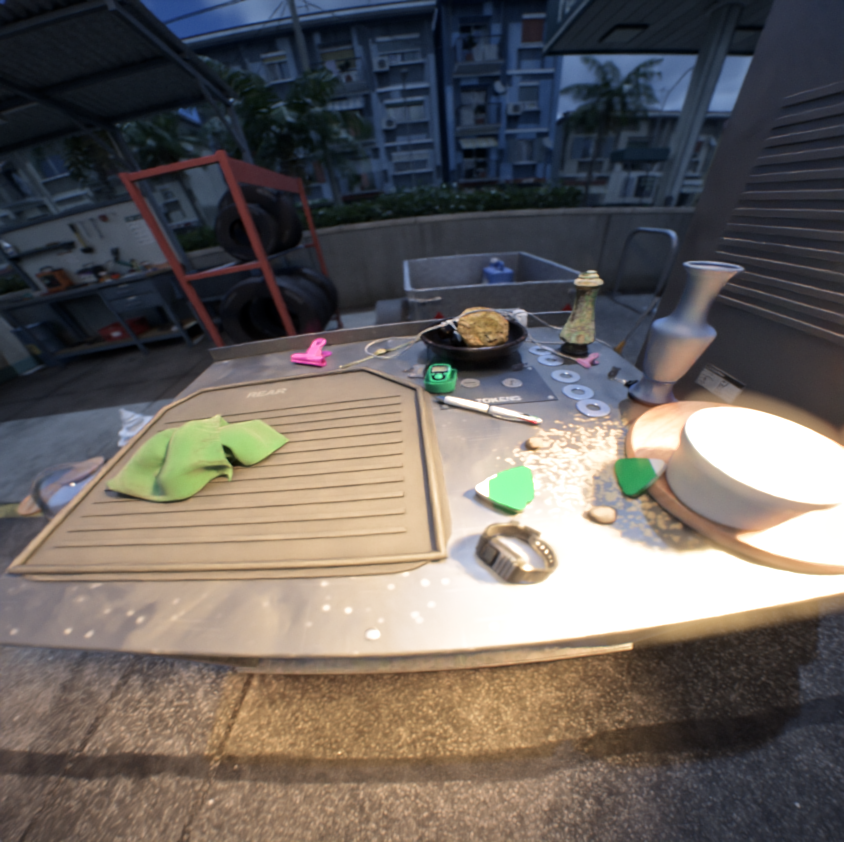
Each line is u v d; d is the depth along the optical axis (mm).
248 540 266
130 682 701
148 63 1454
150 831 475
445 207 3127
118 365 2891
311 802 513
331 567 243
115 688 688
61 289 2770
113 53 1338
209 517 293
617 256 3082
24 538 1133
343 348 626
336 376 515
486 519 274
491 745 573
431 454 333
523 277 2277
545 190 2981
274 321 2420
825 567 186
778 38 275
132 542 270
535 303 1439
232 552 259
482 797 505
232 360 648
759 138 329
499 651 544
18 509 1259
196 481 316
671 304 552
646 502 268
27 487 1414
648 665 659
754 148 338
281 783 539
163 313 3294
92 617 217
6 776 537
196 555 258
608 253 3058
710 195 417
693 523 234
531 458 329
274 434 380
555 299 1424
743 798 454
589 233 2904
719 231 419
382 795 518
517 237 2938
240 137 2131
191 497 318
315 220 3154
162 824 484
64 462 1572
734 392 451
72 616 217
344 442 373
